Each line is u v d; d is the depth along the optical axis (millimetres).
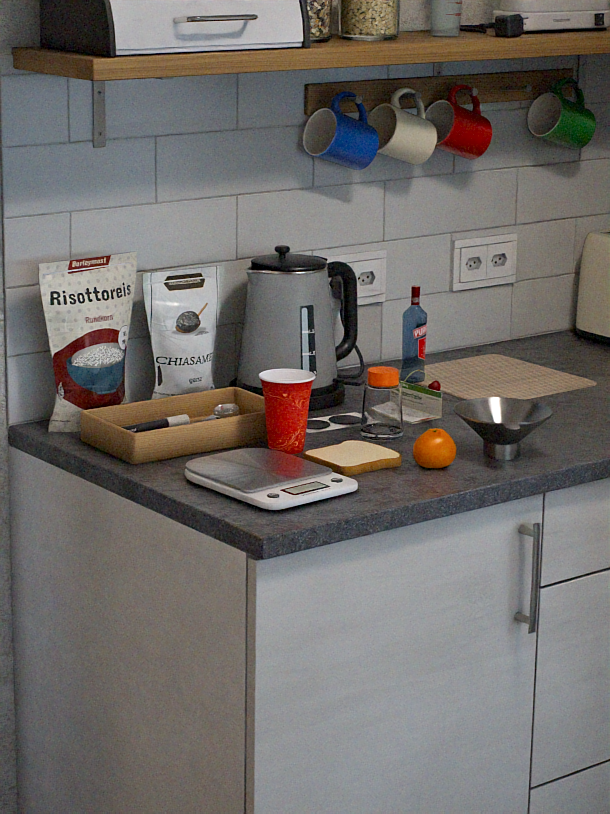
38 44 2794
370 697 2605
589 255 3466
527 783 2839
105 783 2816
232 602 2486
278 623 2477
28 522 2885
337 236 3198
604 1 3265
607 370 3282
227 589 2491
